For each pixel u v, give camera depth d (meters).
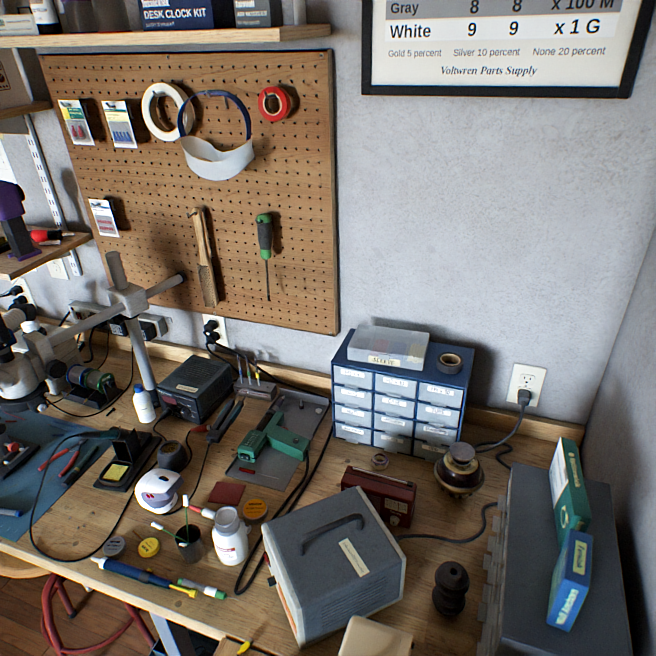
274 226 1.147
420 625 0.850
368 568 0.797
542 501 0.776
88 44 0.849
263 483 1.117
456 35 0.842
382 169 1.016
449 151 0.952
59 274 1.537
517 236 0.992
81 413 1.342
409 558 0.954
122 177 1.226
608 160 0.868
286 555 0.821
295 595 0.765
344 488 1.013
